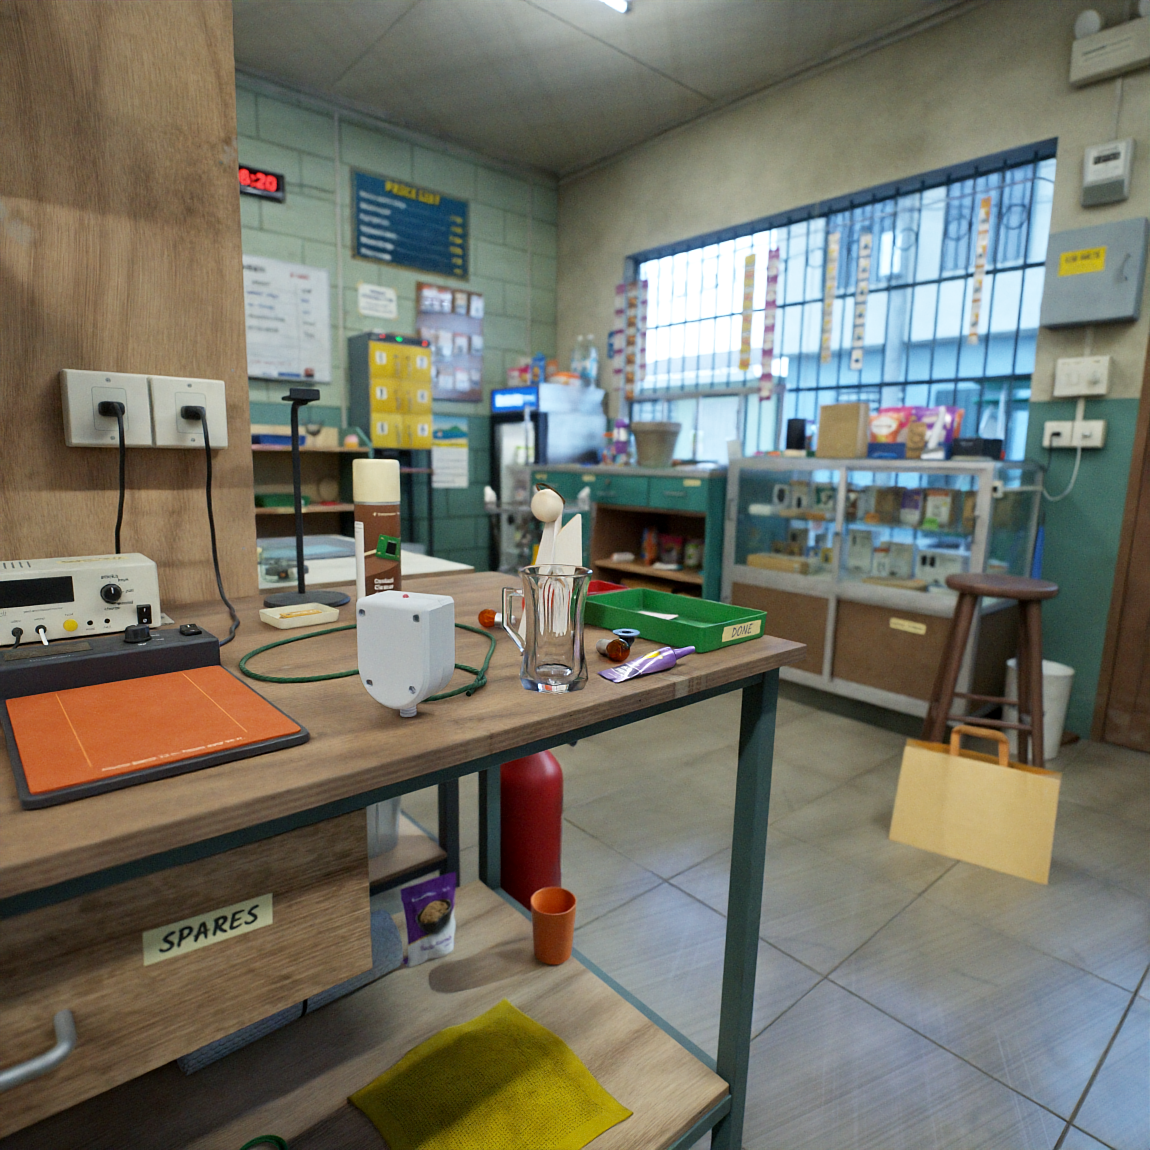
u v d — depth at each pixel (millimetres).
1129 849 1780
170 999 428
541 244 4337
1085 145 2334
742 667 721
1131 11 2201
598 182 4085
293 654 715
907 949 1399
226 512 970
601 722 637
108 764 430
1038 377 2512
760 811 832
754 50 2973
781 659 767
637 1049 943
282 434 3156
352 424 3690
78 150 806
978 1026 1203
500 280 4188
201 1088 865
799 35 2857
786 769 2230
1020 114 2468
